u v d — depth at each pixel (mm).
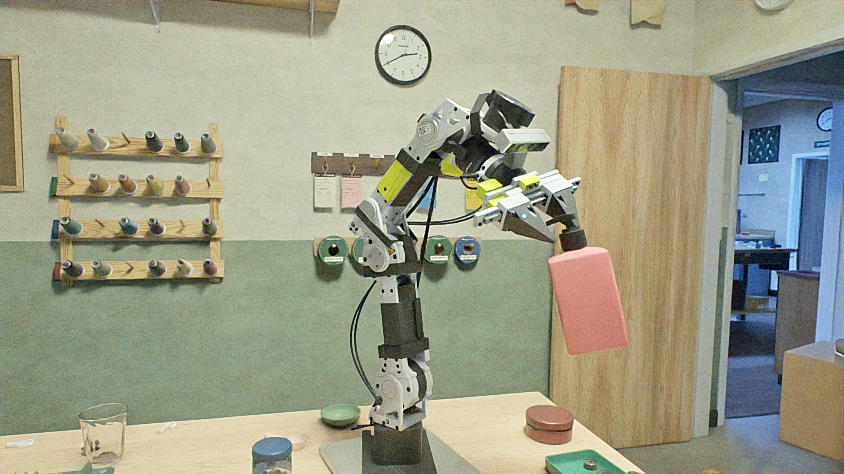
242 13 2364
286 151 2458
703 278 2959
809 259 7657
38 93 2191
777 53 2444
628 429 2881
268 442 902
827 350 3030
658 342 2882
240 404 2495
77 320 2294
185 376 2424
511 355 2832
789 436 2983
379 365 2652
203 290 2414
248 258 2453
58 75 2204
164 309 2379
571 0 2726
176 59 2311
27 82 2178
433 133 826
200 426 1119
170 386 2411
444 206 2672
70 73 2215
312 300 2542
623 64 2864
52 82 2201
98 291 2306
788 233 7618
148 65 2286
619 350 2829
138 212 2321
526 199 725
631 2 2788
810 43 2291
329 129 2499
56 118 2199
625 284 2805
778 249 5511
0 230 2195
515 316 2820
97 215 2282
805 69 3175
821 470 2689
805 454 2859
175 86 2319
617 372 2836
